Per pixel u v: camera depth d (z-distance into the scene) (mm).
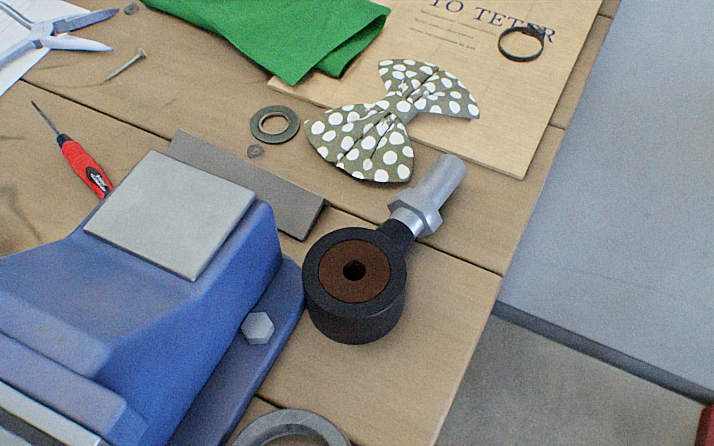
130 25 553
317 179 463
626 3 692
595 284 1124
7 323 263
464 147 472
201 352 341
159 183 348
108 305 284
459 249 430
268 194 441
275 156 475
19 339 259
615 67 761
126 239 329
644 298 1091
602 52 753
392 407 374
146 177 351
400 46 529
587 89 804
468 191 456
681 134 793
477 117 483
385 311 366
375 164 453
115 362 264
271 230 367
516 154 468
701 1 654
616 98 795
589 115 835
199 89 512
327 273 377
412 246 432
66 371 249
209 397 364
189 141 462
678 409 1266
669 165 840
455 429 1250
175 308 300
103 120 495
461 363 388
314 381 383
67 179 465
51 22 540
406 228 405
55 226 443
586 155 893
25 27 549
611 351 1270
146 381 296
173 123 493
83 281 297
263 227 354
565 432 1245
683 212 894
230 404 361
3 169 471
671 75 735
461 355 390
